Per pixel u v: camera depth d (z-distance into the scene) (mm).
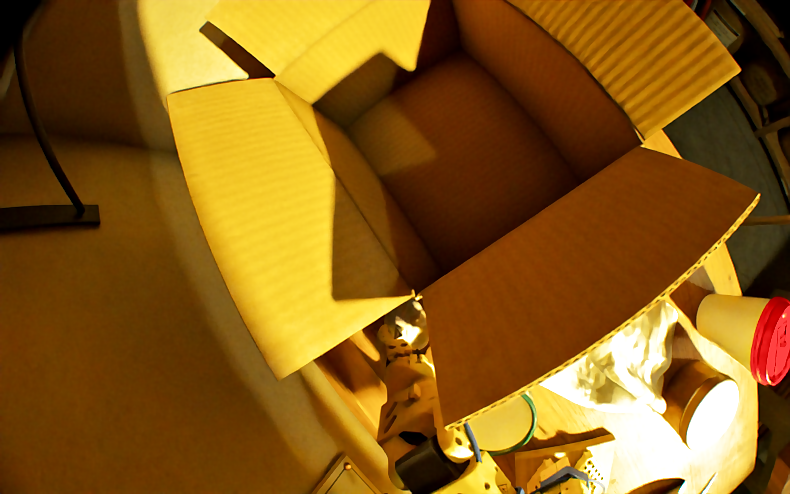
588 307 96
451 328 142
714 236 66
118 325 143
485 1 153
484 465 136
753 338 122
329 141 230
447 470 133
